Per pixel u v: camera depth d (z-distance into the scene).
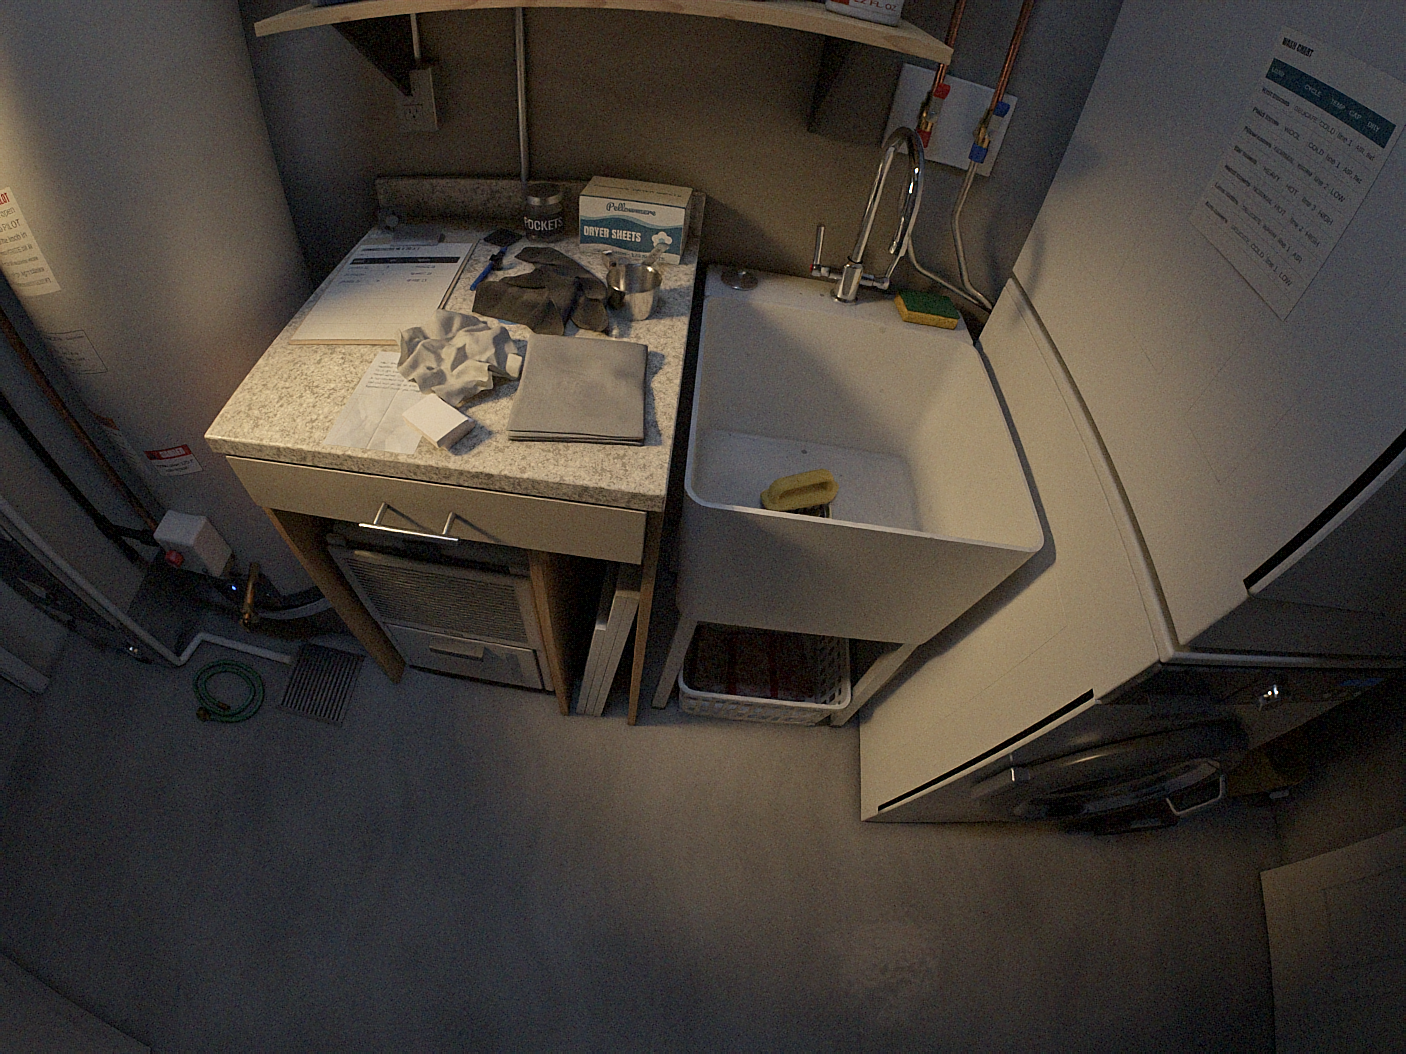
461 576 0.982
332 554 0.988
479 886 1.151
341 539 0.969
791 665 1.497
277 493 0.754
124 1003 0.812
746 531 0.762
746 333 1.055
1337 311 0.298
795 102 0.814
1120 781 0.984
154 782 1.162
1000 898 1.159
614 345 0.767
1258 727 0.691
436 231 0.954
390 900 1.105
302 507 0.774
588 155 0.930
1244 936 0.996
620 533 0.727
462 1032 0.950
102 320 0.624
